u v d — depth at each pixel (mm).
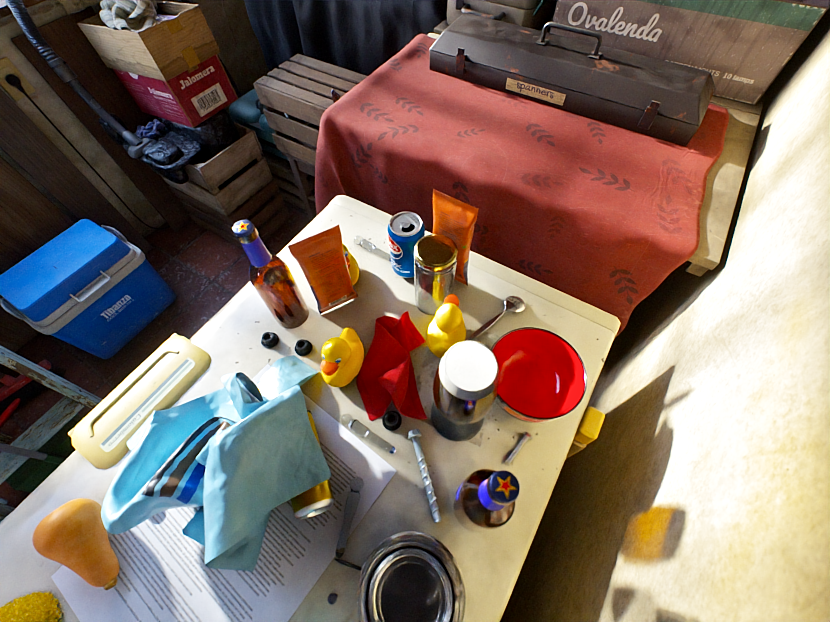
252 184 1755
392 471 548
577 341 650
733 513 364
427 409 595
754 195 721
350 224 806
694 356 619
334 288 624
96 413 602
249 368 639
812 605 254
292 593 477
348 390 614
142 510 457
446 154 842
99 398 1498
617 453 729
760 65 865
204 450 461
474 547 499
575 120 905
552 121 905
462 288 712
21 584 490
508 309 672
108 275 1470
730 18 833
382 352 626
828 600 246
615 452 742
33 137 1438
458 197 894
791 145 673
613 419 857
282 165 1915
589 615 525
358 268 712
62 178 1557
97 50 1445
